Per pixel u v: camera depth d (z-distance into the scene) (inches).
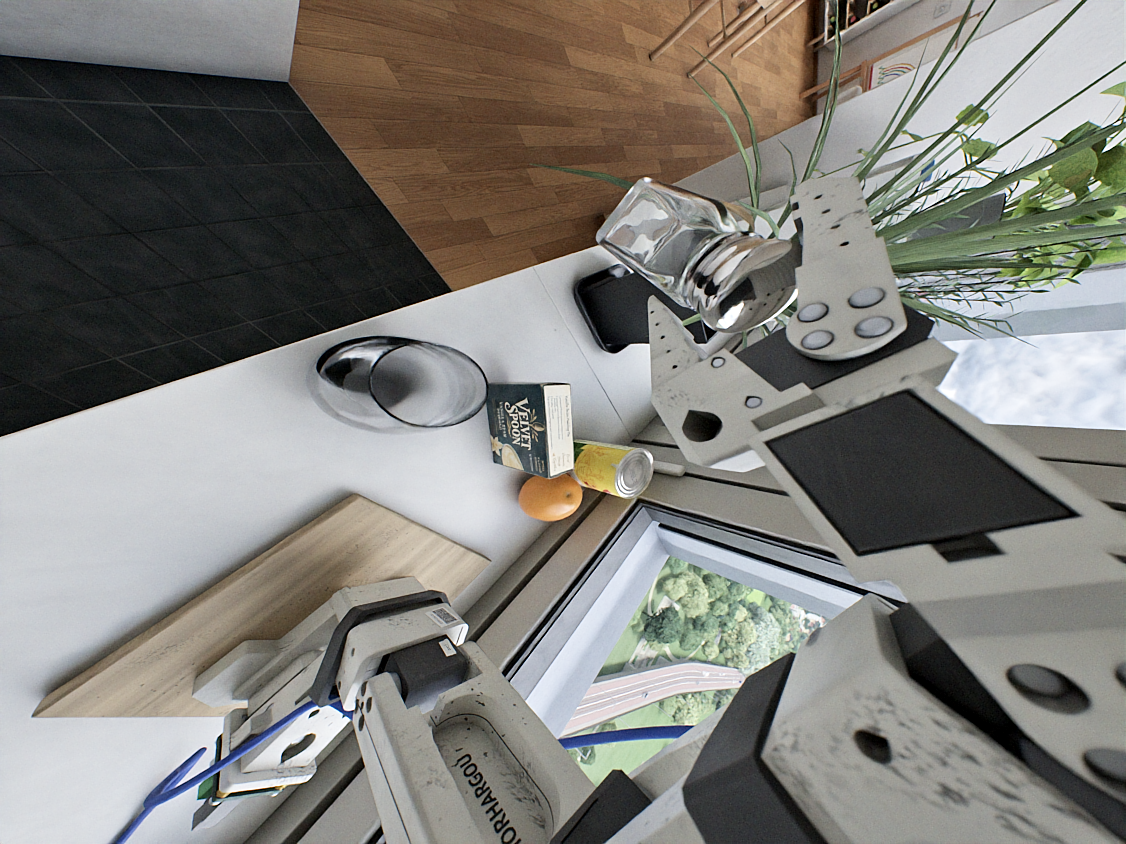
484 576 13.10
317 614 8.33
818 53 124.27
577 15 42.14
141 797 7.06
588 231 49.39
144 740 6.97
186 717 7.39
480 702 5.57
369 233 29.12
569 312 14.44
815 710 2.05
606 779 3.85
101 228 19.35
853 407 2.16
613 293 13.46
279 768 6.15
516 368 12.76
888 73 109.04
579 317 14.96
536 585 12.85
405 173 30.49
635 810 3.53
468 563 11.81
